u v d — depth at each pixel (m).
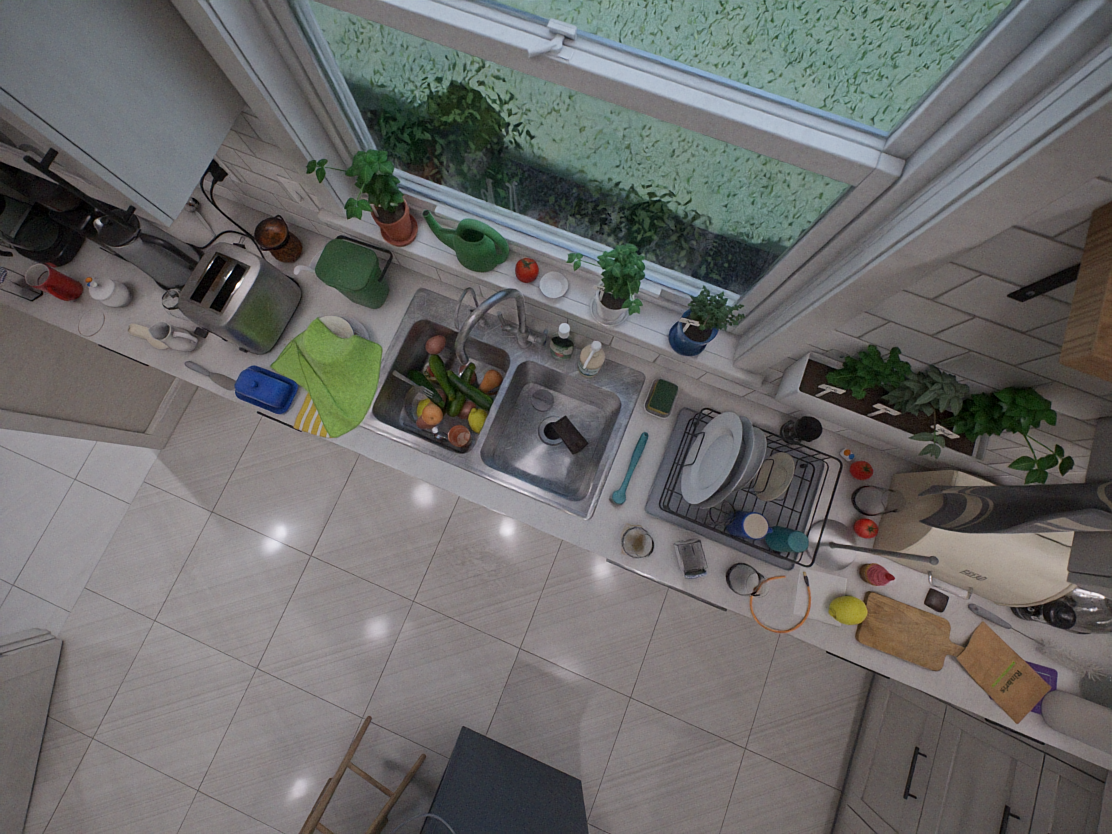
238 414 2.203
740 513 1.121
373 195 0.997
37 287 1.233
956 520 0.928
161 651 2.018
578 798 1.784
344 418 1.238
